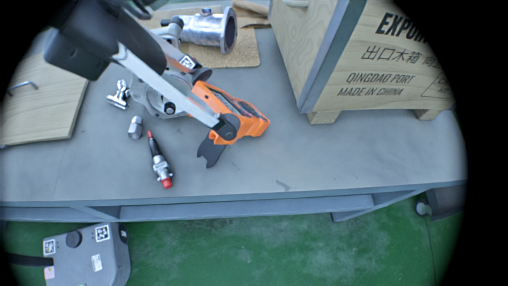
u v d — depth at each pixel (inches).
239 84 20.78
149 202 17.74
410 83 14.20
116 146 18.22
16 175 17.23
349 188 16.71
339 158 17.71
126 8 5.44
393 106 16.99
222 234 38.20
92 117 19.47
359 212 30.44
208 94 12.02
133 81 15.19
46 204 17.38
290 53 17.36
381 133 18.69
